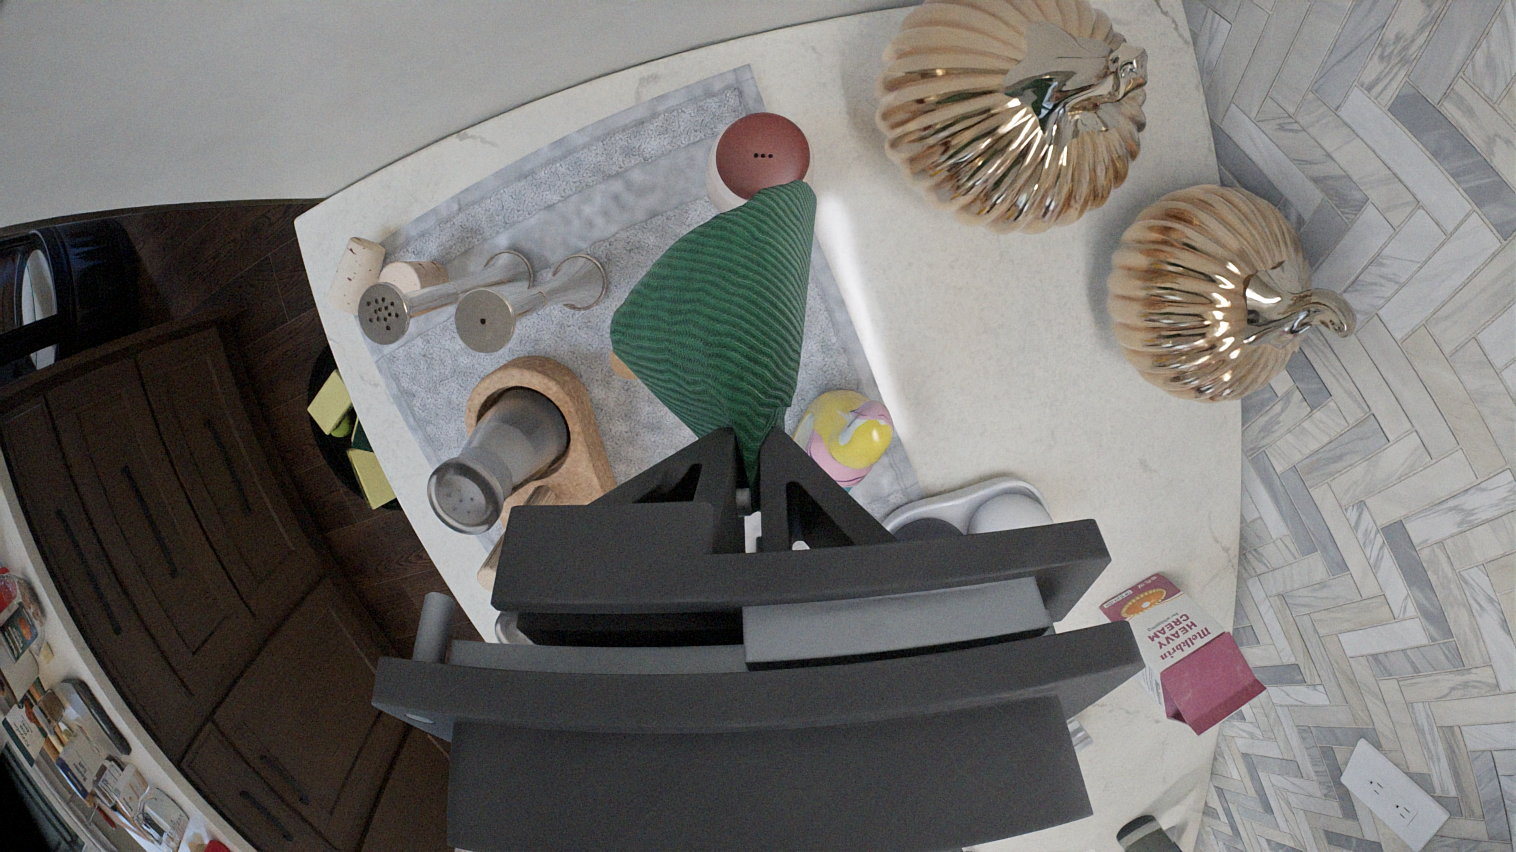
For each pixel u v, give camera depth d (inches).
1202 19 13.89
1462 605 10.50
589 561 2.81
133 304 26.77
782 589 2.86
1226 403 18.35
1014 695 2.61
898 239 14.24
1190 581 20.26
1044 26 9.07
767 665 2.71
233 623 23.73
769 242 5.57
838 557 3.04
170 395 23.00
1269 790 20.47
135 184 3.39
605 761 2.19
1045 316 15.77
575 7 7.58
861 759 2.40
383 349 11.30
